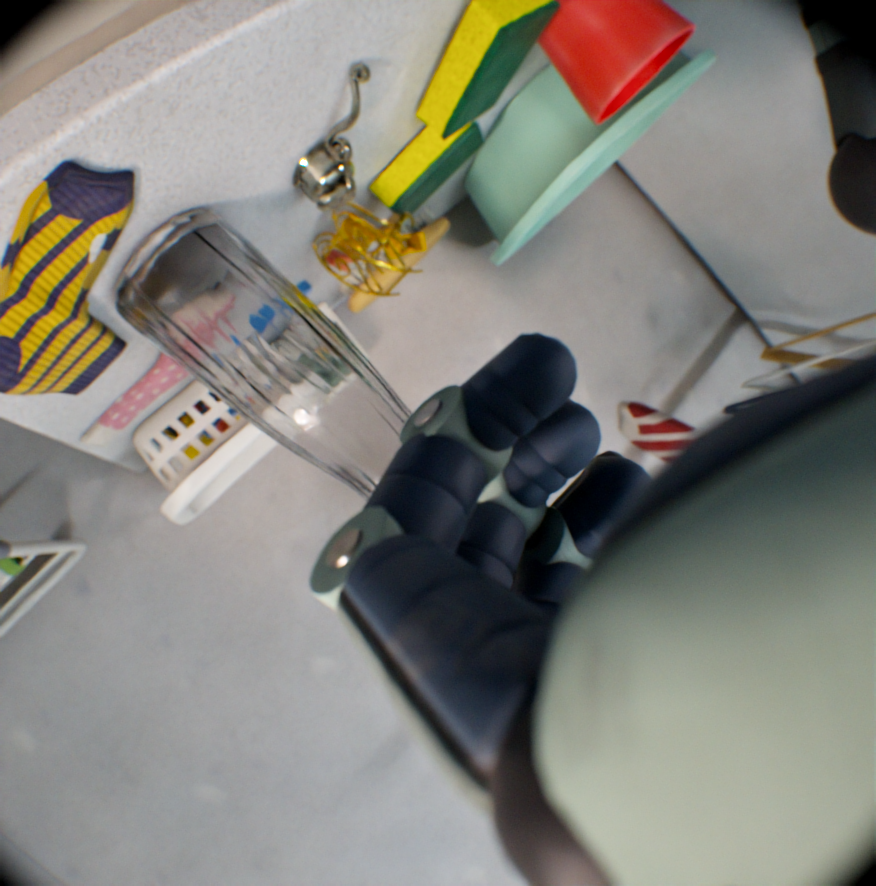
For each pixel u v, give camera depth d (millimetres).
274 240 379
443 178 463
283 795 607
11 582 550
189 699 592
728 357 886
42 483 572
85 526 581
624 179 867
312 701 631
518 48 324
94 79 166
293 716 622
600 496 80
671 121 724
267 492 645
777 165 664
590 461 79
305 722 626
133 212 229
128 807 556
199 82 193
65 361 268
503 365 68
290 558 643
